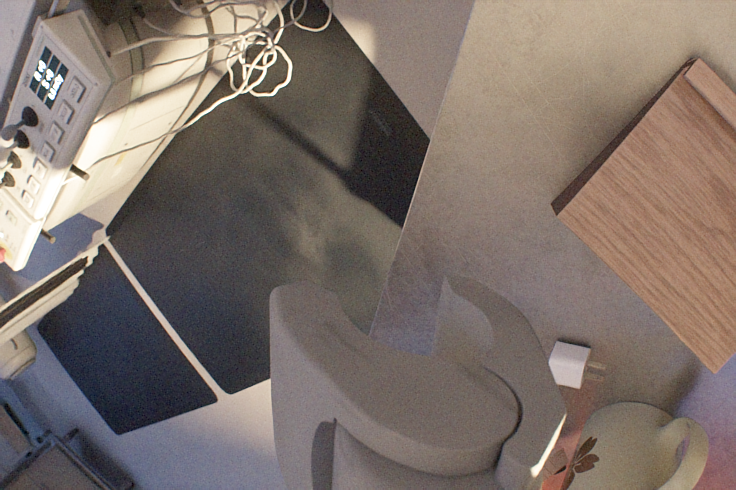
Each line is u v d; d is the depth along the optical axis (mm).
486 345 211
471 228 453
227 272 2034
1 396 5046
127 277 2437
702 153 310
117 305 2588
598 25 333
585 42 342
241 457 2710
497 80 386
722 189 310
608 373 450
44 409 4262
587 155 378
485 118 404
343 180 1593
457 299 236
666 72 324
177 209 2014
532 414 166
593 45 341
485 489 153
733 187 308
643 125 317
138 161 1842
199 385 2535
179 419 2858
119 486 4148
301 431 199
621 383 447
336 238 1705
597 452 417
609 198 330
